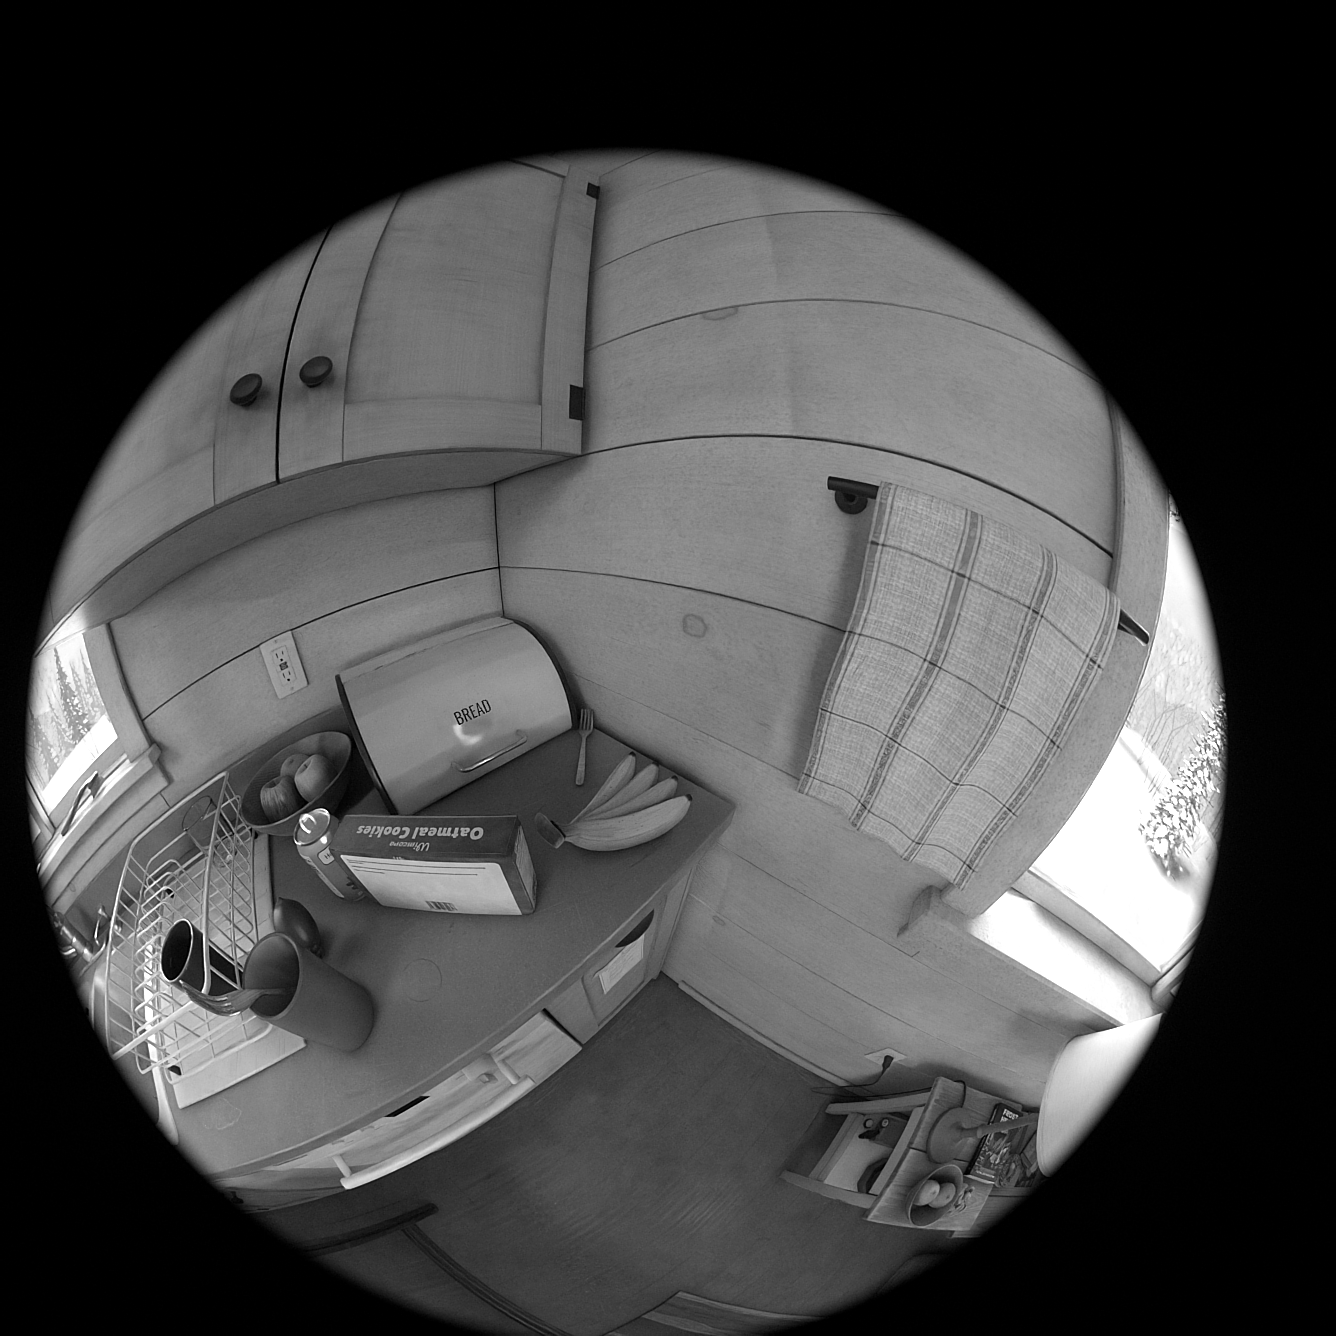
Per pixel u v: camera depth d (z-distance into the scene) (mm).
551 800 483
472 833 290
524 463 386
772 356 170
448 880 286
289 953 174
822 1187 238
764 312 131
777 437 232
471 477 426
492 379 224
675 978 1006
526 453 329
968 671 172
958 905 267
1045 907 213
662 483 346
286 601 359
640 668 522
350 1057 165
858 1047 507
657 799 427
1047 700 121
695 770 538
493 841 285
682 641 446
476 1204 290
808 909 482
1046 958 154
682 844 424
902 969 372
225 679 307
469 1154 449
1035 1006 149
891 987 397
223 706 316
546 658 575
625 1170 470
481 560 629
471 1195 316
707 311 162
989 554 119
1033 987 147
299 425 112
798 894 486
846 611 283
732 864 568
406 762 414
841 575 269
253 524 197
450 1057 200
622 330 228
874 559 191
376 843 268
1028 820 181
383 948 275
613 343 248
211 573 212
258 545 268
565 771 535
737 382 214
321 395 107
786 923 531
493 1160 450
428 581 566
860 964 436
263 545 276
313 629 424
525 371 241
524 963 291
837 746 285
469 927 317
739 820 516
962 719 185
